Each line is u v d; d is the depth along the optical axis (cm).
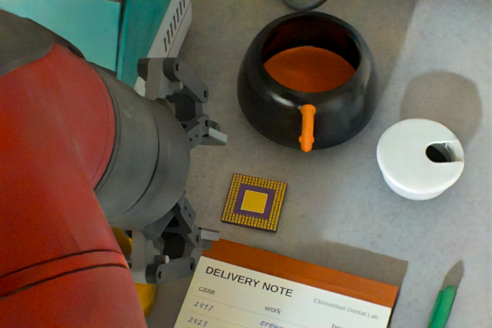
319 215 75.1
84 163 41.1
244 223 74.5
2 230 32.1
